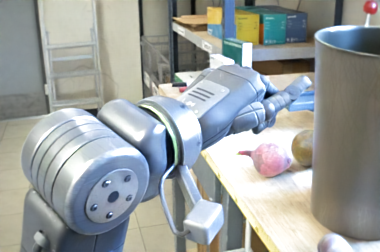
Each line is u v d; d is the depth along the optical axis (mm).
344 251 544
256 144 987
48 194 265
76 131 273
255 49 1578
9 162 2932
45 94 3723
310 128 1074
